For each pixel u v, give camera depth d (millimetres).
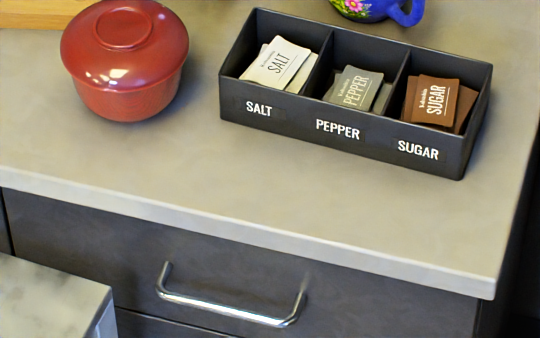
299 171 1401
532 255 2187
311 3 1541
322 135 1408
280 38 1455
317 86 1436
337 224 1361
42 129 1437
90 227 1472
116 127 1437
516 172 1398
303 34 1458
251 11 1451
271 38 1477
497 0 1541
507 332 2326
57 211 1469
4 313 1425
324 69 1446
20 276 1452
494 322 1788
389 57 1441
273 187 1389
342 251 1351
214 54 1497
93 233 1478
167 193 1386
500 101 1454
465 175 1396
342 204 1376
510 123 1436
